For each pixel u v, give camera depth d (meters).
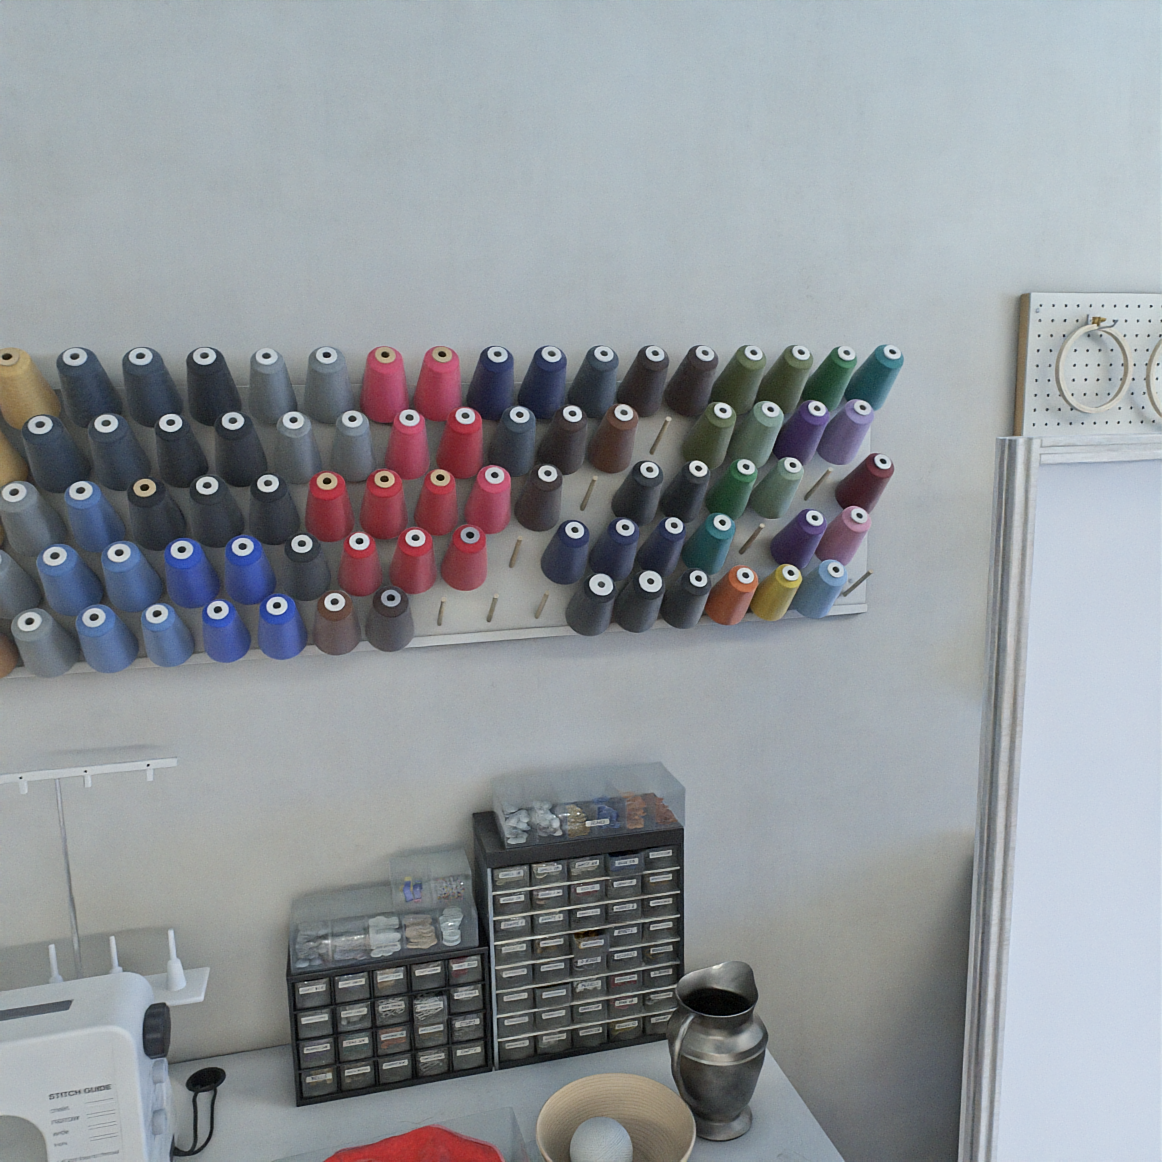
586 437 1.544
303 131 1.386
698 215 1.546
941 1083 1.947
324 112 1.389
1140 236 1.749
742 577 1.529
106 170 1.334
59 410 1.327
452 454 1.420
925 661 1.781
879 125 1.596
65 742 1.439
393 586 1.420
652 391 1.472
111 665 1.367
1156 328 1.756
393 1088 1.480
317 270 1.420
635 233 1.526
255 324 1.411
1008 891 0.784
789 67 1.544
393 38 1.396
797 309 1.612
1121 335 1.708
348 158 1.407
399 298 1.455
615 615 1.566
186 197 1.363
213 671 1.474
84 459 1.334
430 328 1.472
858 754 1.777
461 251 1.466
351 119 1.399
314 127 1.389
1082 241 1.722
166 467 1.338
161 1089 1.300
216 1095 1.465
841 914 1.824
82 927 1.487
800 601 1.629
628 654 1.635
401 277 1.450
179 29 1.329
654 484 1.465
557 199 1.488
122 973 1.269
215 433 1.317
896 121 1.602
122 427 1.283
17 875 1.452
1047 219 1.698
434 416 1.430
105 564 1.300
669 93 1.504
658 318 1.556
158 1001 1.333
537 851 1.474
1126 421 1.771
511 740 1.609
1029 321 1.690
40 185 1.318
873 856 1.820
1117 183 1.721
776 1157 1.333
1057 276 1.721
